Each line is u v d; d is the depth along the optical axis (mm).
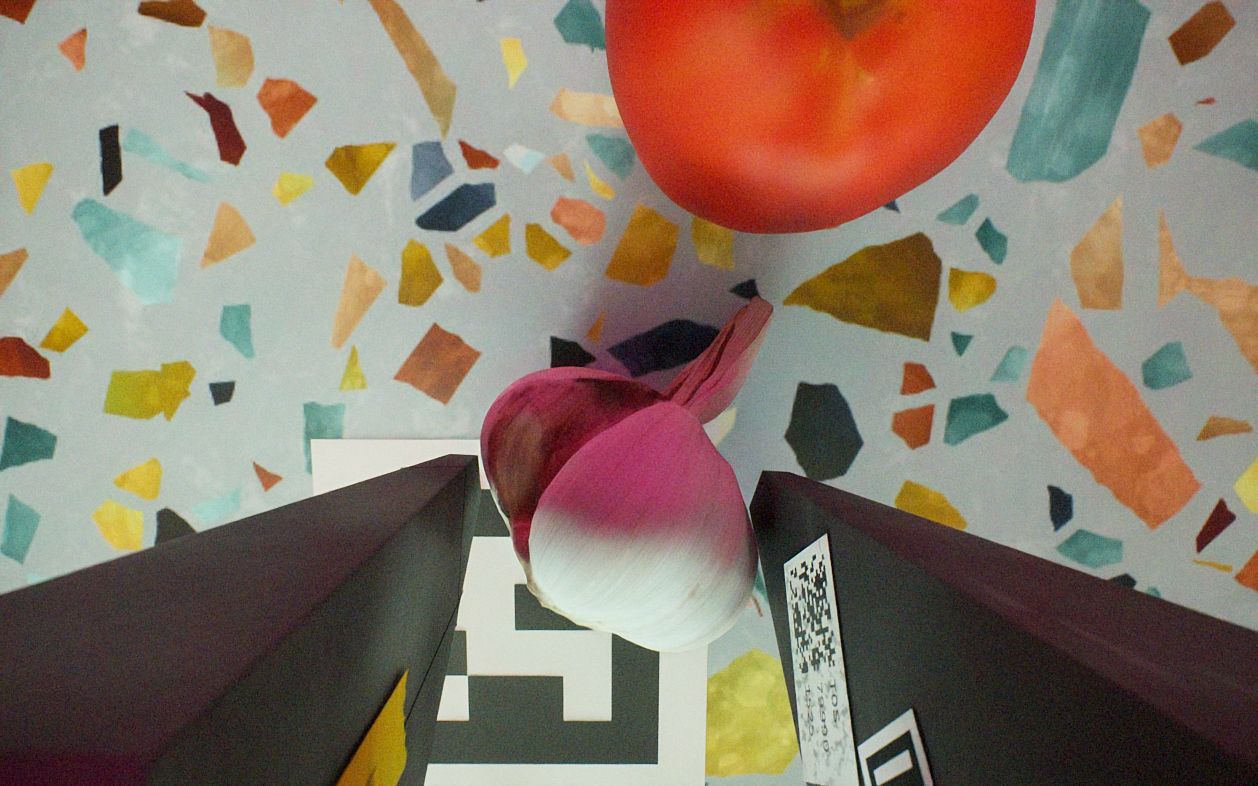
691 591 98
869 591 74
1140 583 151
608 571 90
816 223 106
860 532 78
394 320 143
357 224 140
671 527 91
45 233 140
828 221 105
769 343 144
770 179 94
